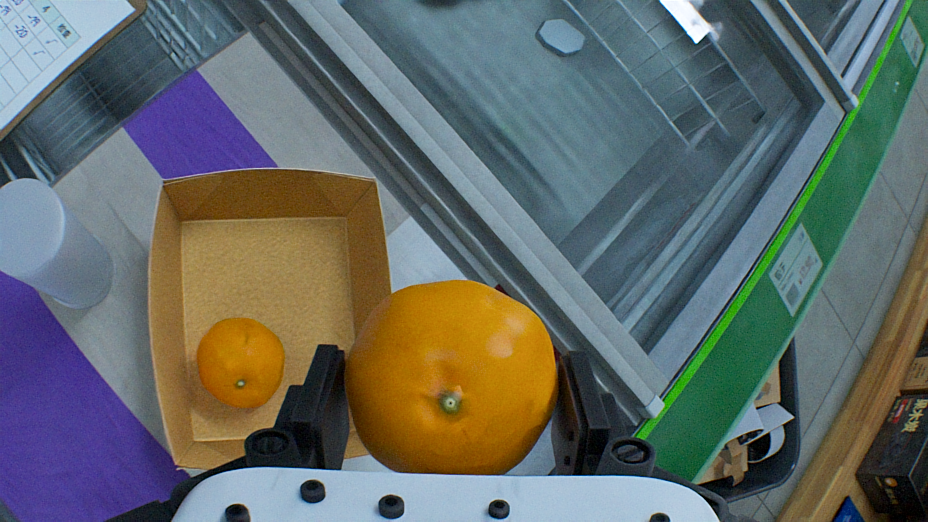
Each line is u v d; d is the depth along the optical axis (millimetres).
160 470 406
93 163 425
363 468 458
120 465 396
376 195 434
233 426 430
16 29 410
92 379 401
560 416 180
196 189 404
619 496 111
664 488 113
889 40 764
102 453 393
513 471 497
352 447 413
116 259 421
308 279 468
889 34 773
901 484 1396
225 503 105
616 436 160
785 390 1034
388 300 179
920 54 819
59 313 399
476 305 170
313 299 467
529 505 108
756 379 574
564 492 112
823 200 643
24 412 376
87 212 418
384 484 112
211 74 468
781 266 600
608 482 115
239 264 452
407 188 508
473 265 515
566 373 175
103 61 674
